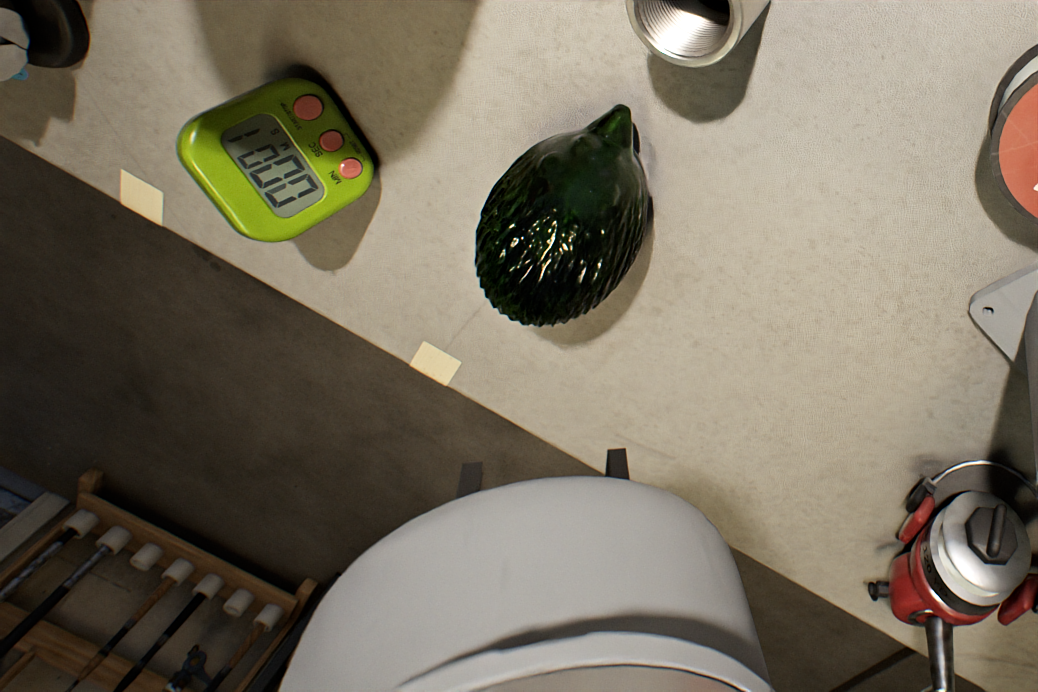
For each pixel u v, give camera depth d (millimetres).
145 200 392
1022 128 252
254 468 1991
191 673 2086
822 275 331
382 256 380
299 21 317
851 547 426
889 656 1871
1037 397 271
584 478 137
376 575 115
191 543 2285
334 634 108
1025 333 315
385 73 322
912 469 383
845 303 337
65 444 2123
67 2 331
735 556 1771
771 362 364
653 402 396
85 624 2147
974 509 352
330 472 1929
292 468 1954
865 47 274
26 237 1676
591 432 419
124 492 2201
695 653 93
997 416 354
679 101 301
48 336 1861
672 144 312
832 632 1854
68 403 2006
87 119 370
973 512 348
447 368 414
